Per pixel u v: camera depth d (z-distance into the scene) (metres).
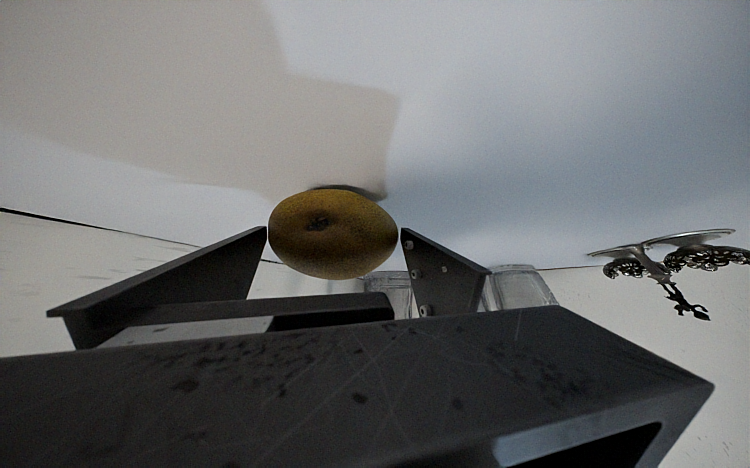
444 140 0.094
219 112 0.079
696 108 0.080
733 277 0.348
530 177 0.123
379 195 0.141
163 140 0.092
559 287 0.443
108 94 0.072
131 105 0.076
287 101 0.075
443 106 0.078
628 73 0.067
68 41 0.058
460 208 0.161
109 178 0.119
